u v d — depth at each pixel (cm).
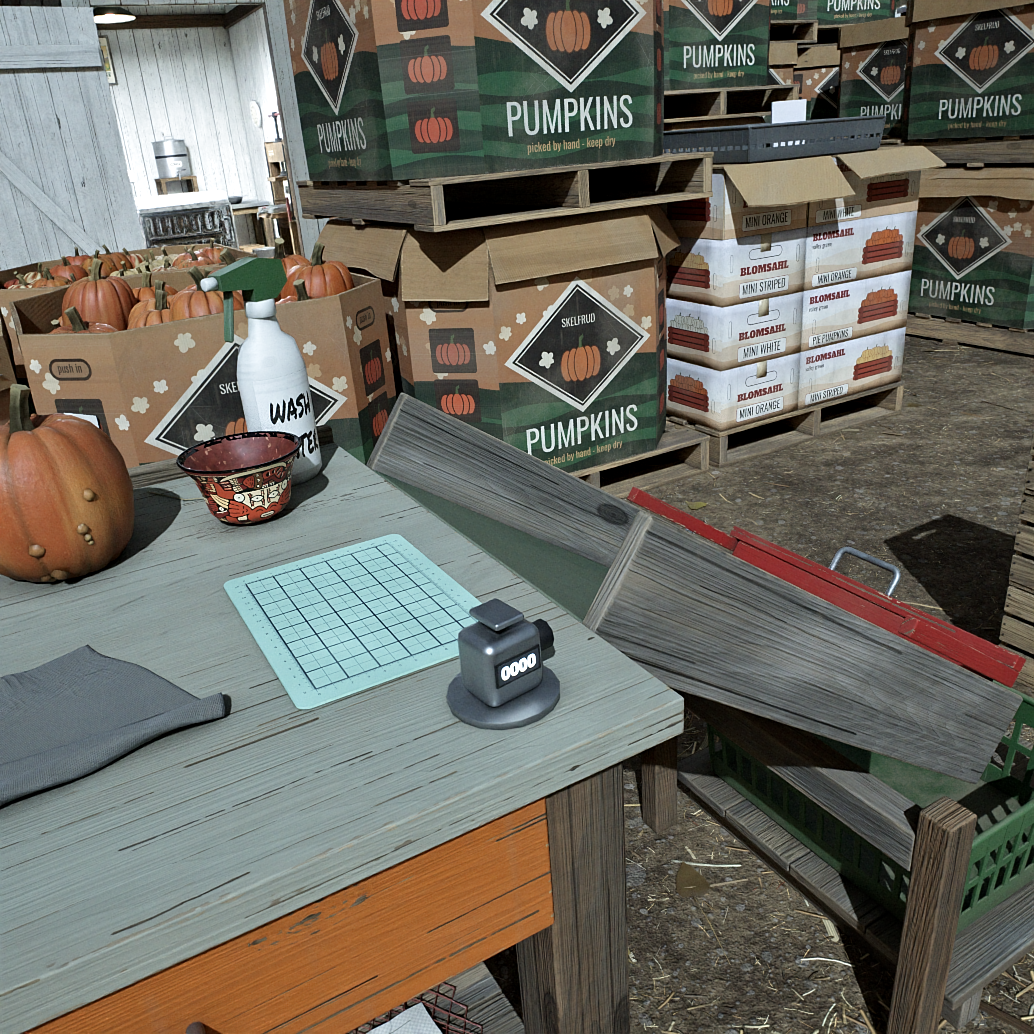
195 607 77.5
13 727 62.5
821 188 300.4
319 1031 55.6
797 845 143.9
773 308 319.7
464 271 262.3
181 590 80.8
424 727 59.0
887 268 343.1
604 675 63.1
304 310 236.7
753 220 302.4
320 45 278.4
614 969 70.7
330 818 51.6
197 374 227.9
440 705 61.2
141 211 714.4
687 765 164.1
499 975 137.1
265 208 802.7
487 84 241.4
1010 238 429.4
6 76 465.1
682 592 72.5
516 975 136.8
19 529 78.8
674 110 458.9
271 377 98.4
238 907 47.2
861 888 133.7
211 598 78.8
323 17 270.8
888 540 264.7
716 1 411.1
